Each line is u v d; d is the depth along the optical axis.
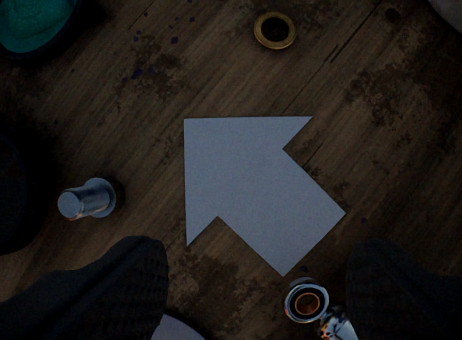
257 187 0.249
